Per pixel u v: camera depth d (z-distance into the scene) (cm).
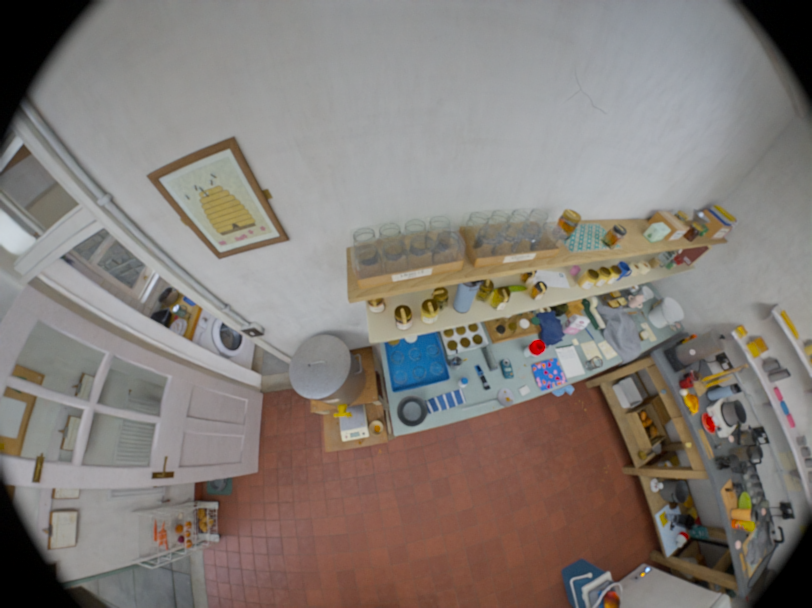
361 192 54.9
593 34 25.9
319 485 152.3
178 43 16.4
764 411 62.3
